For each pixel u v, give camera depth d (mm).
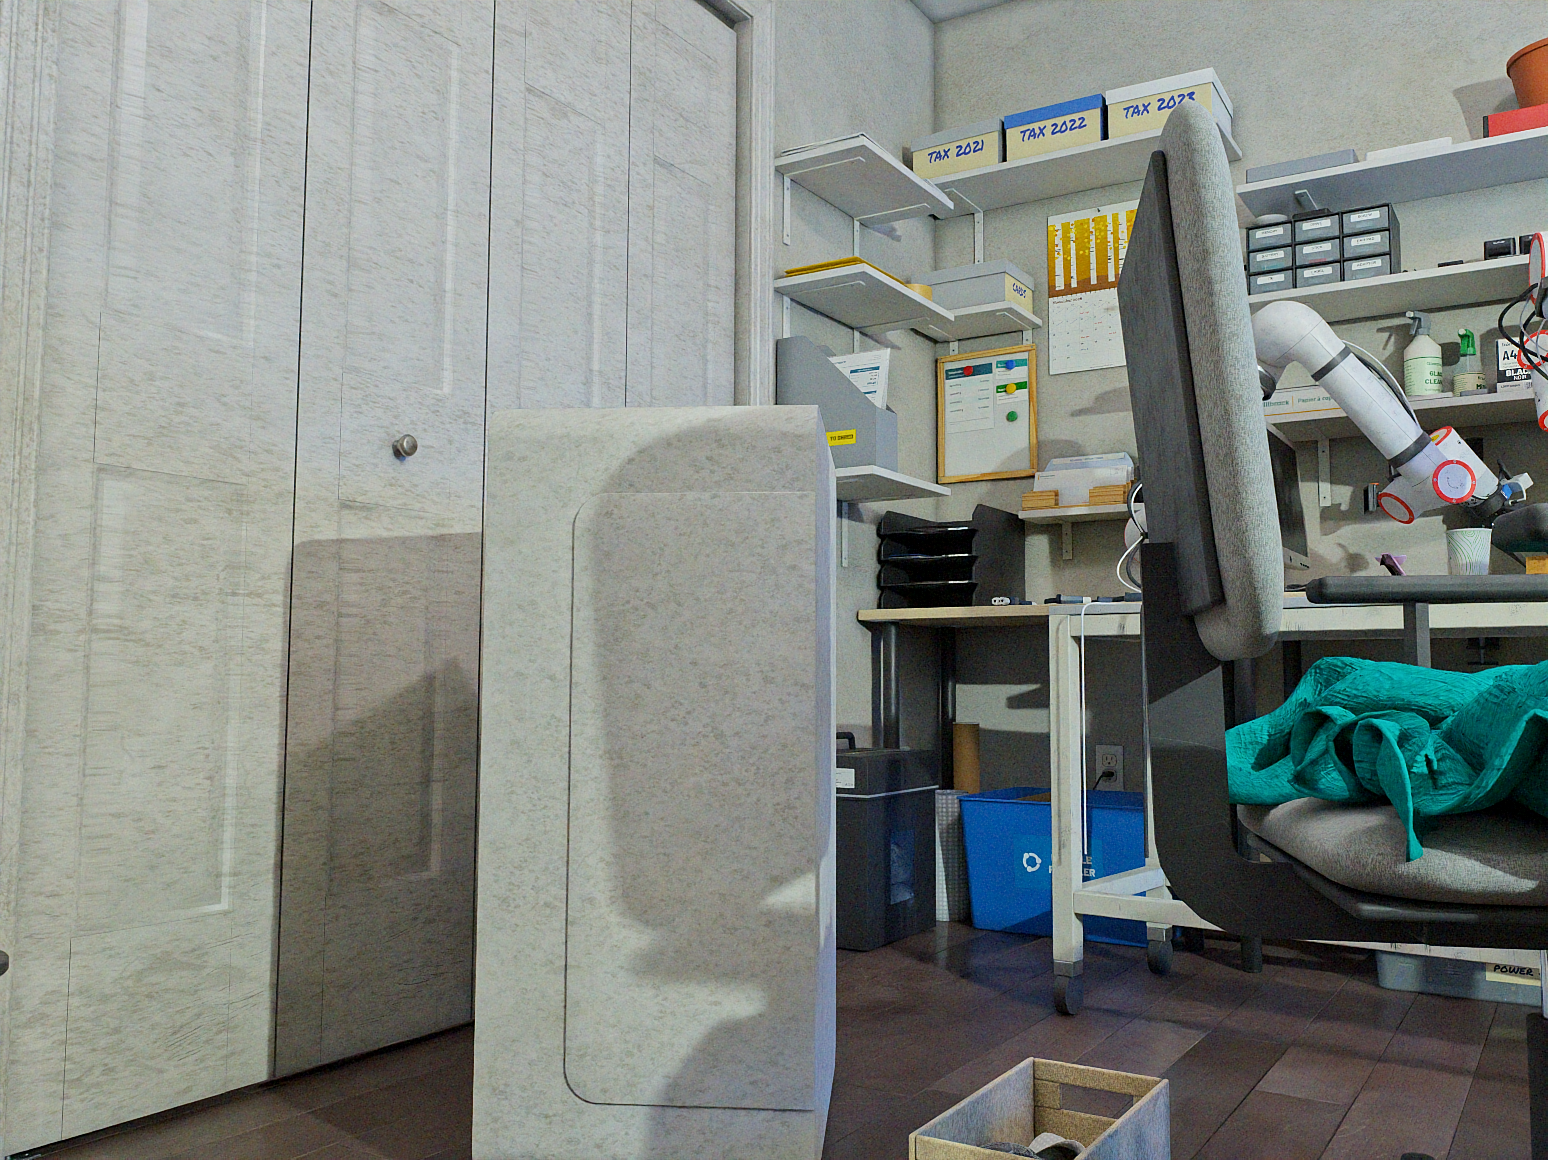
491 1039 1425
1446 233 2992
